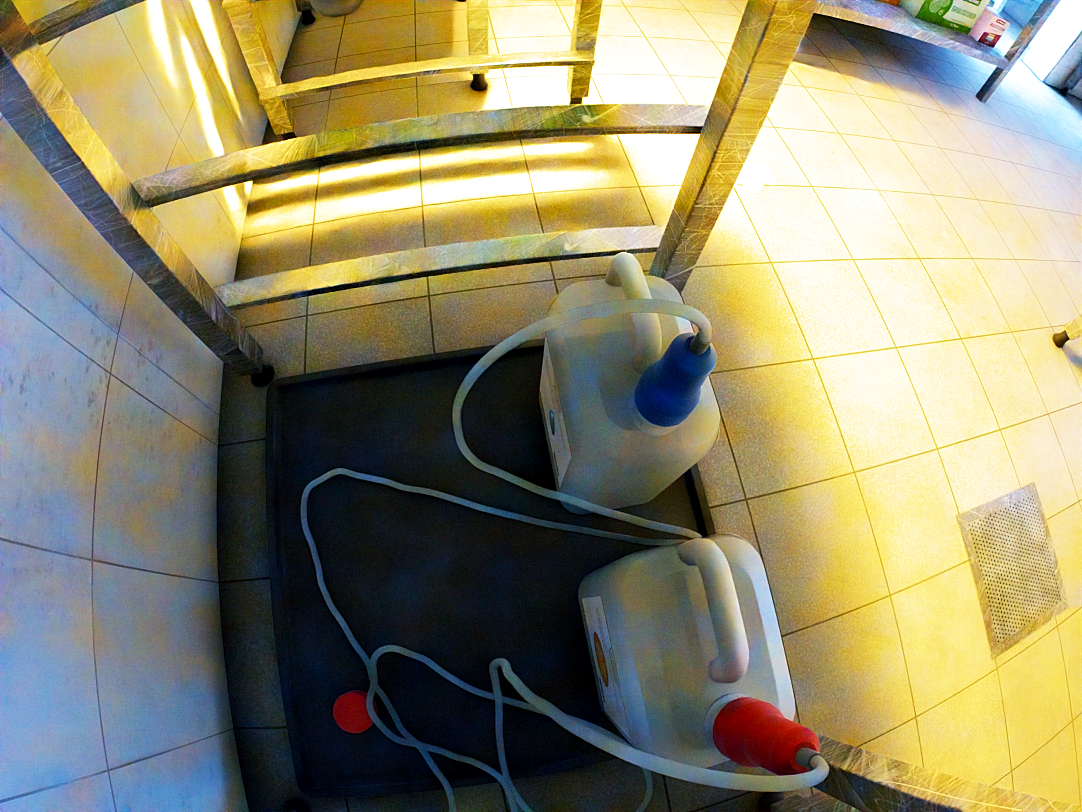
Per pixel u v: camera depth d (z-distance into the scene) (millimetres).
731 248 864
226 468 650
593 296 464
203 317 517
